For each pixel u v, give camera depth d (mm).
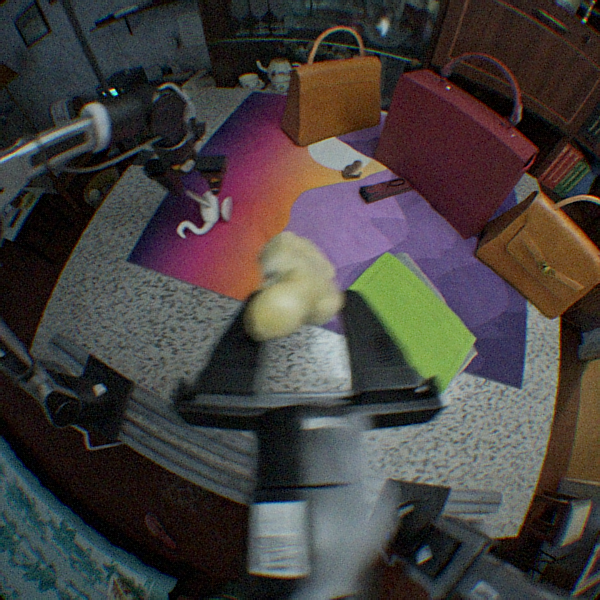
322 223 554
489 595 102
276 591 56
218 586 897
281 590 56
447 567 171
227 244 539
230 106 723
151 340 473
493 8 275
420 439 411
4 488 633
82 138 174
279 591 56
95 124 179
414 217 562
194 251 535
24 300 1476
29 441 1110
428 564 189
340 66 474
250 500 92
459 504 329
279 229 549
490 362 451
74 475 1077
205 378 132
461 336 452
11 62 695
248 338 160
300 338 475
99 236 559
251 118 691
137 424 404
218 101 740
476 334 471
